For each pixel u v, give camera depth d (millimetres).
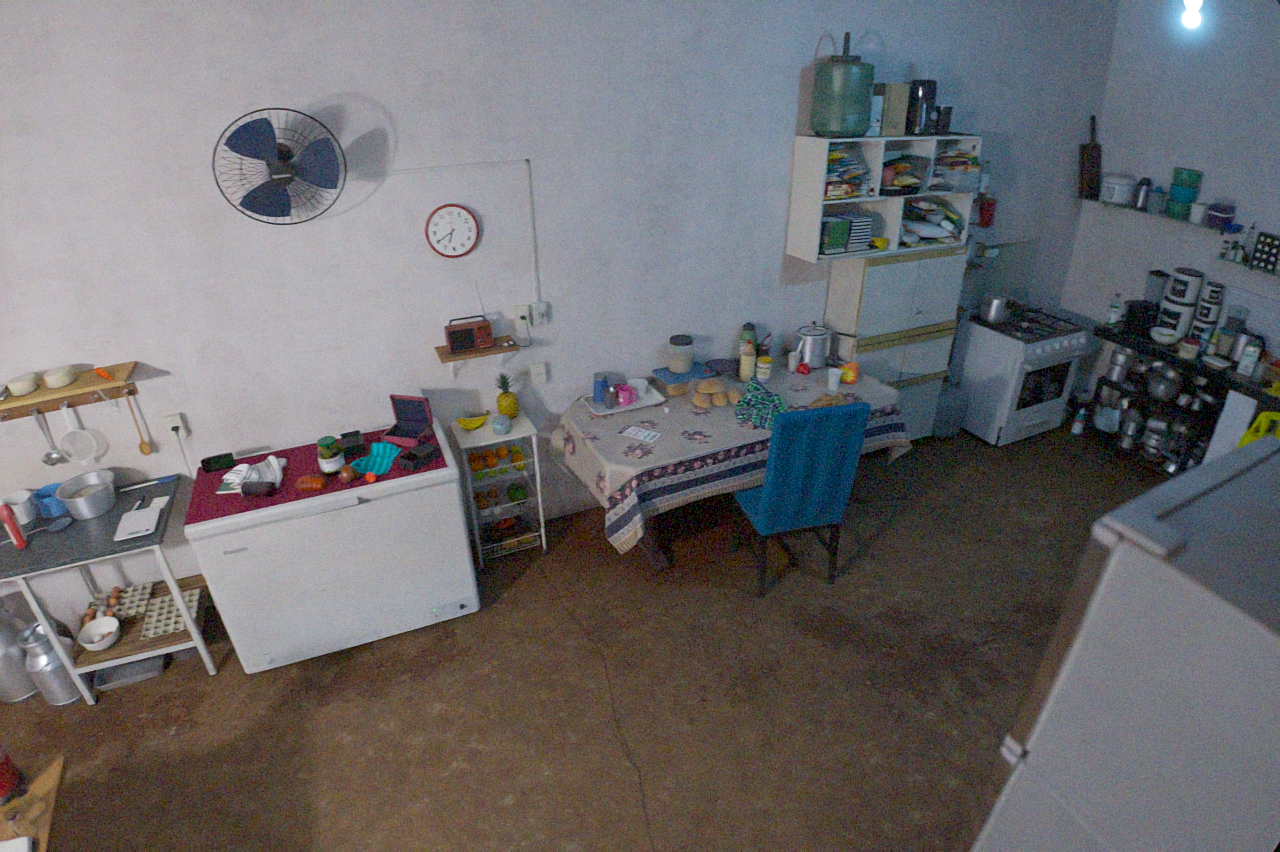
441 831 2421
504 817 2476
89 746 2677
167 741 2735
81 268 2634
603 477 3295
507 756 2719
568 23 3019
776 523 3343
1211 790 889
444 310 3373
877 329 4174
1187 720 926
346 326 3212
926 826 2372
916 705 2877
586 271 3589
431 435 3290
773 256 4030
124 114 2470
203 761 2656
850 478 3292
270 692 3005
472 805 2520
